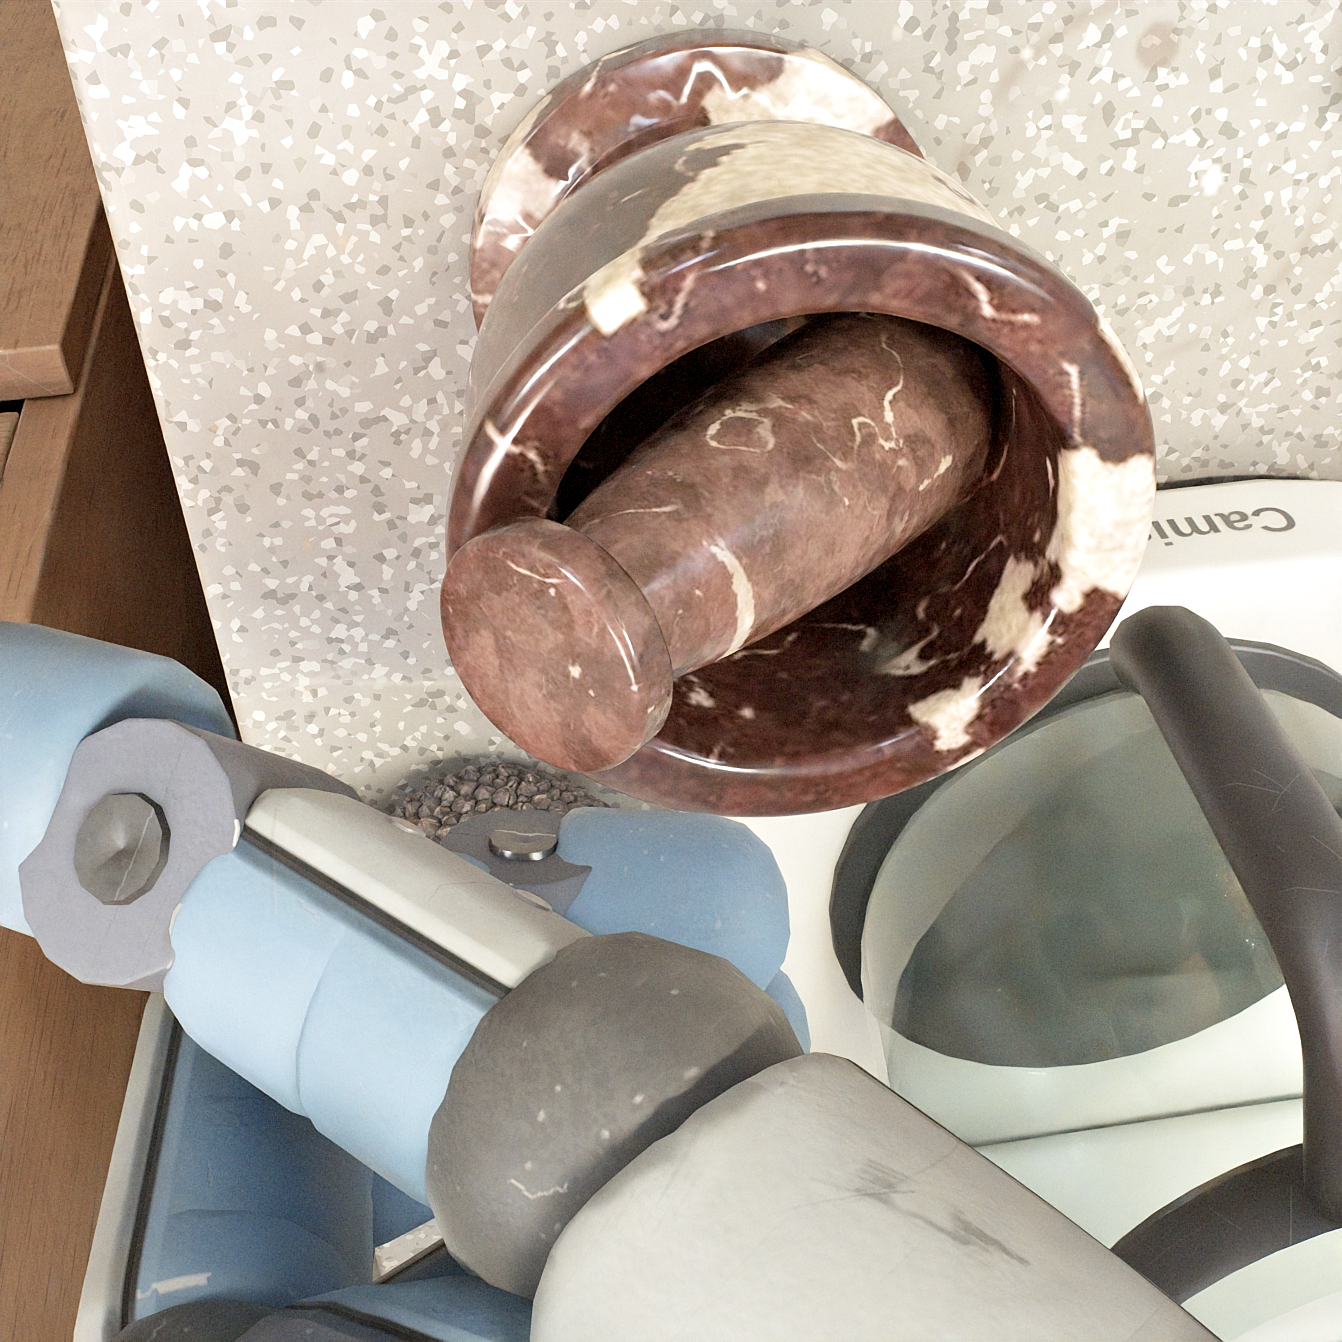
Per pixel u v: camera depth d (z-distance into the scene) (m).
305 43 0.295
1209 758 0.269
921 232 0.225
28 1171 0.410
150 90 0.296
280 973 0.084
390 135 0.307
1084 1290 0.068
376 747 0.392
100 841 0.090
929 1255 0.067
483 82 0.304
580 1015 0.077
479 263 0.315
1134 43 0.317
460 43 0.299
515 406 0.231
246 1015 0.085
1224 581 0.347
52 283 0.583
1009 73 0.317
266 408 0.336
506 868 0.122
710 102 0.301
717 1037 0.077
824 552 0.250
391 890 0.084
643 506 0.237
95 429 0.574
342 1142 0.085
